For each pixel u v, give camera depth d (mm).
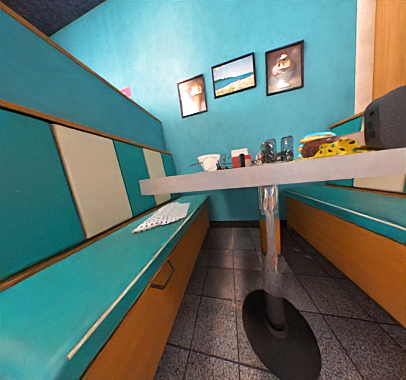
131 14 1333
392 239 400
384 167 125
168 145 1446
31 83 469
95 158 583
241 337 471
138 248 408
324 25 973
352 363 382
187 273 685
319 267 740
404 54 775
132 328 313
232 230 1330
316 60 1015
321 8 964
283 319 461
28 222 363
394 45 815
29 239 359
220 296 637
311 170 141
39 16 1447
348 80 985
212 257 939
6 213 331
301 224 978
